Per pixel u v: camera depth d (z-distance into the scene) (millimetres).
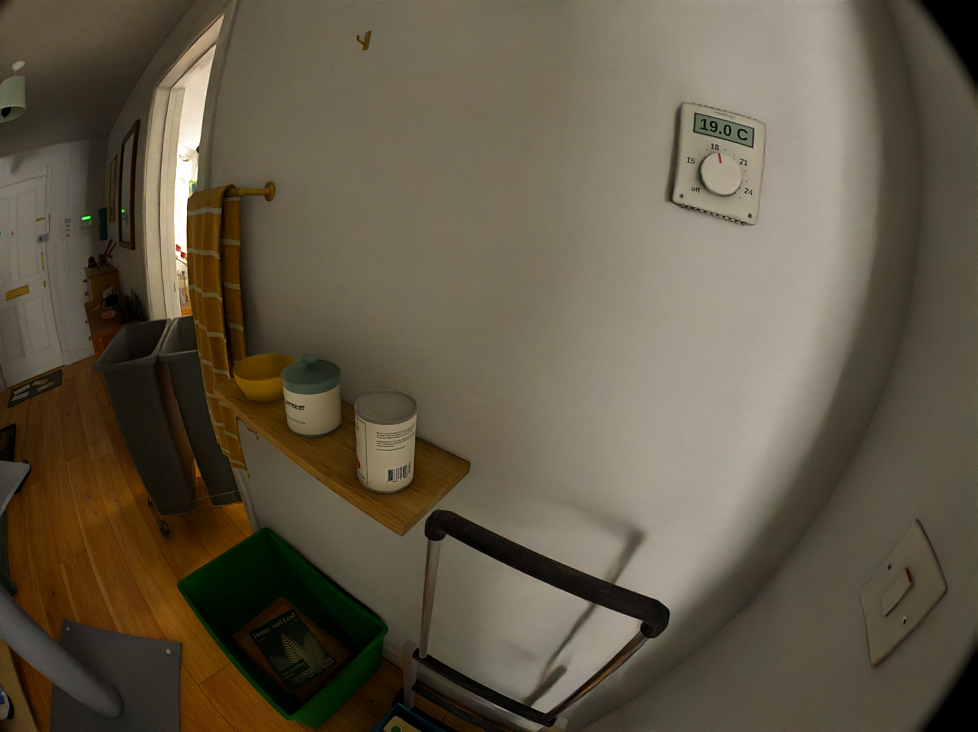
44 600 567
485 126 363
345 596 916
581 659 536
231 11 511
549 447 446
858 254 193
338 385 531
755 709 172
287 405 507
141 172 1096
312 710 616
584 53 277
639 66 255
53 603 592
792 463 283
